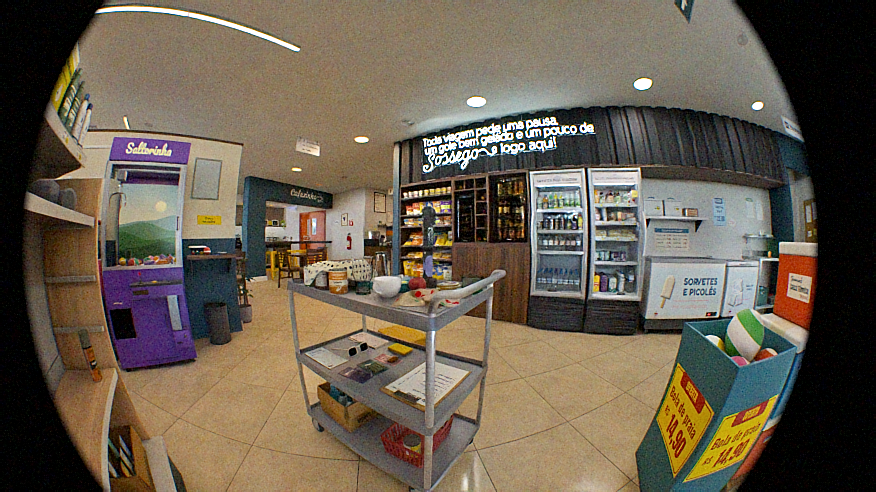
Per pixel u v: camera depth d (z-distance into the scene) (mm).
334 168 5284
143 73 780
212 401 1000
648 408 842
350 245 7651
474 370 953
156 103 1315
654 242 2263
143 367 929
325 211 8473
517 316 2869
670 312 1675
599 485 499
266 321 2717
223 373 1364
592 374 1457
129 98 912
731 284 1105
